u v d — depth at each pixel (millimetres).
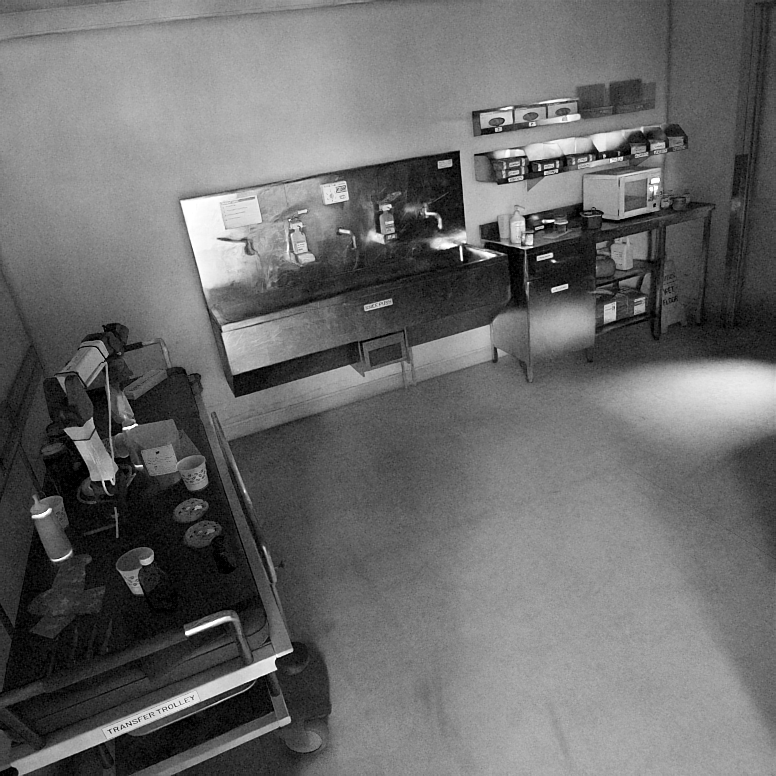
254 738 1883
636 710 1792
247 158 3250
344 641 2197
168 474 1867
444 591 2359
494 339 4221
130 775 1608
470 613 2238
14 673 1250
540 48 3703
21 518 2169
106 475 1655
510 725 1809
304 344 3168
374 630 2226
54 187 2934
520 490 2892
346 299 3171
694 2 3798
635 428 3255
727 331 4261
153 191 3121
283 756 1814
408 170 3555
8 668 1272
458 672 2009
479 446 3309
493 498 2864
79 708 1189
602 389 3718
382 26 3289
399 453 3357
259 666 1303
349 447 3493
